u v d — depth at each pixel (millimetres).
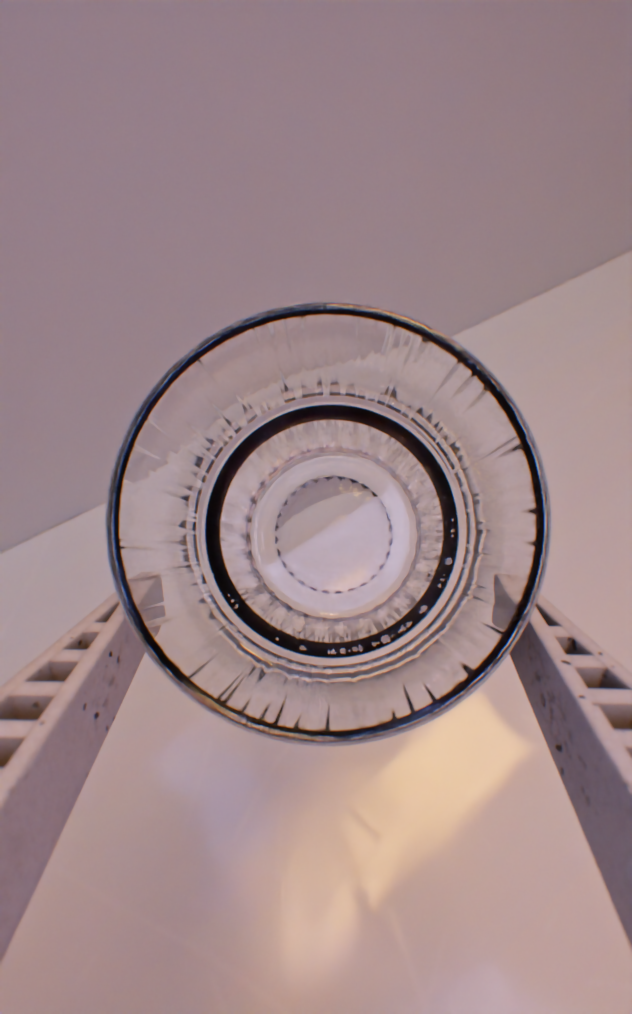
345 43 317
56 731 75
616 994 276
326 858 309
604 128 501
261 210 358
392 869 307
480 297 568
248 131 319
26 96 251
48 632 388
